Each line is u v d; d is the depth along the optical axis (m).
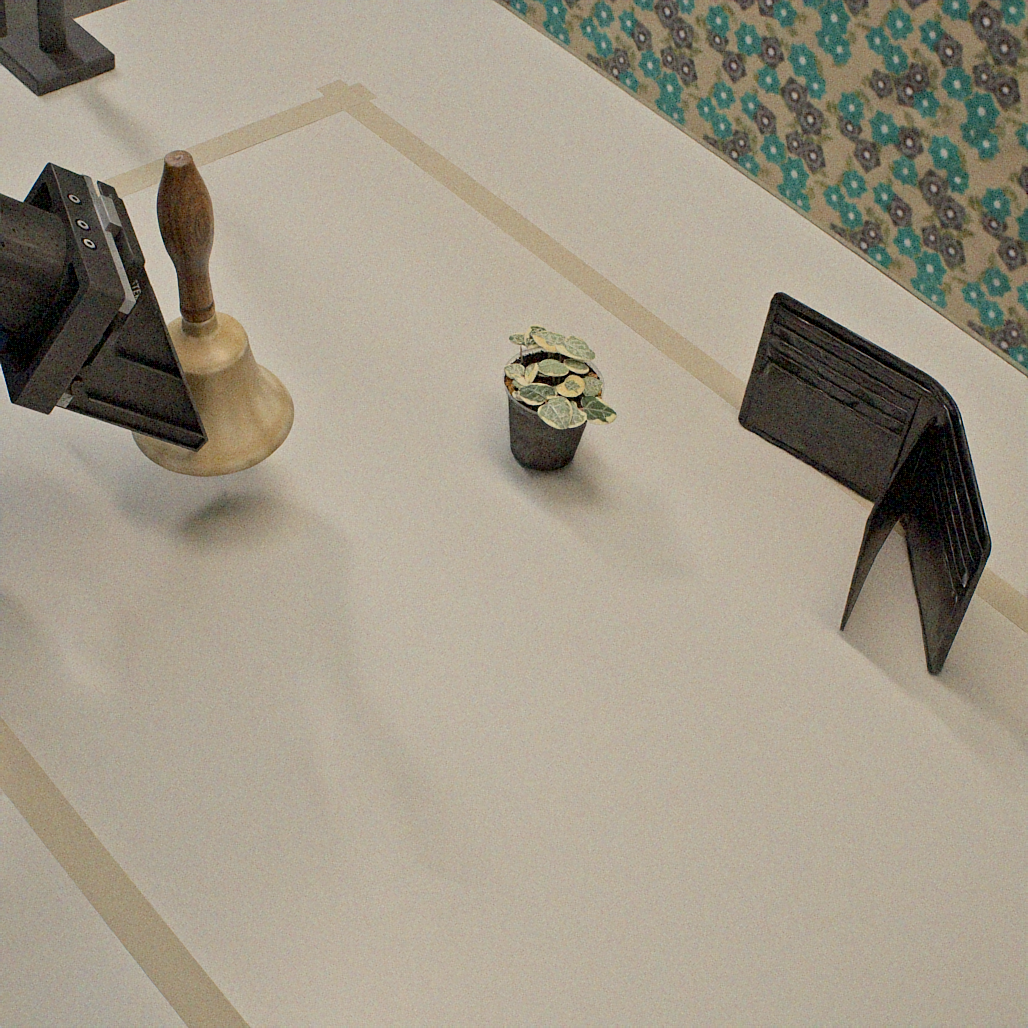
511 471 1.003
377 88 1.243
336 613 0.920
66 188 0.851
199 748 0.855
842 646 0.942
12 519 0.940
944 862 0.855
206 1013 0.762
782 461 1.032
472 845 0.834
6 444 0.976
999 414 1.081
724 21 1.174
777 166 1.194
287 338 1.058
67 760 0.842
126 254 0.837
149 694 0.873
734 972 0.803
